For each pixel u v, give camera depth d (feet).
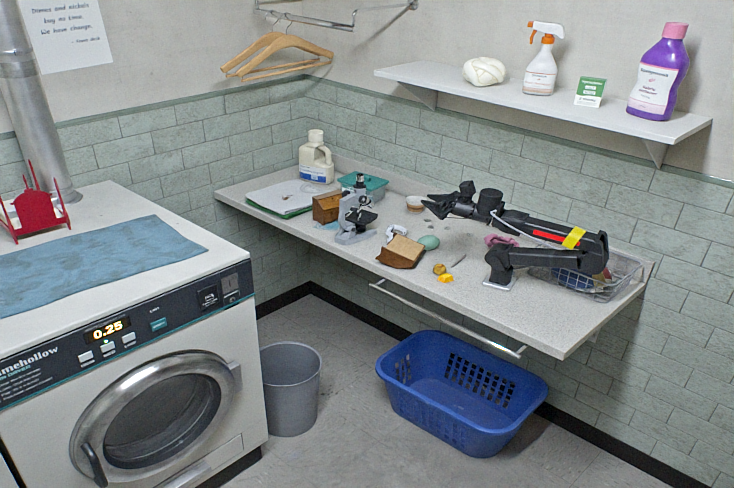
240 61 6.857
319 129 8.549
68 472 5.139
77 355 4.653
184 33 6.791
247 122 7.945
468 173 7.155
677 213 5.732
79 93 6.274
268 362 7.813
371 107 7.715
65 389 4.732
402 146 7.666
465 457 7.499
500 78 5.811
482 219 5.752
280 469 7.274
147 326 5.015
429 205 5.937
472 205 5.789
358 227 6.974
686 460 6.896
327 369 8.856
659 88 4.917
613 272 6.392
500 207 5.621
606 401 7.286
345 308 10.050
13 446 4.629
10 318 4.543
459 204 5.816
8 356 4.274
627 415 7.170
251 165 8.322
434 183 7.575
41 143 5.822
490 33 6.204
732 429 6.341
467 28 6.351
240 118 7.836
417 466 7.361
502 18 6.048
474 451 7.375
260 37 6.932
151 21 6.467
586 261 5.449
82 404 4.918
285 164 8.764
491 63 5.770
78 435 4.957
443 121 7.064
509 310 5.742
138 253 5.398
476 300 5.876
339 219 6.592
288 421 7.495
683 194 5.617
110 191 6.549
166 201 7.606
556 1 5.626
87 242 5.548
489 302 5.851
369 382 8.636
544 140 6.308
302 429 7.702
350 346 9.330
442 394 8.442
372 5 7.026
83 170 6.661
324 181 8.174
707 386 6.315
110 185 6.685
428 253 6.649
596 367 7.161
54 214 5.596
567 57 5.788
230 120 7.740
